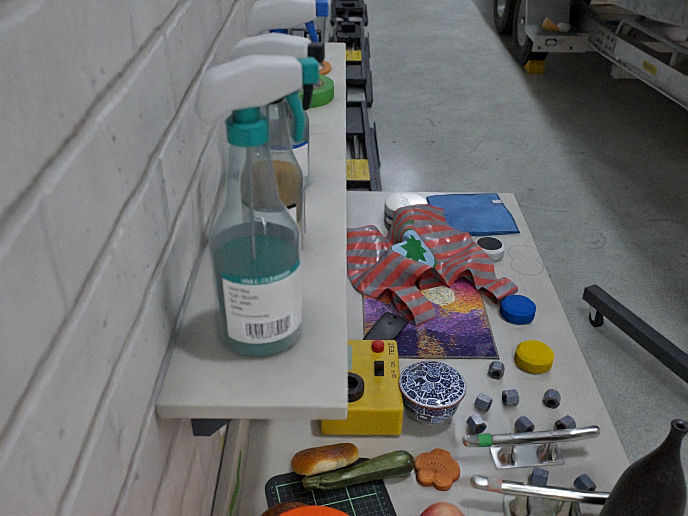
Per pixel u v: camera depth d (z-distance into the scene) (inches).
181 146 27.45
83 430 17.18
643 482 32.77
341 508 39.21
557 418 45.29
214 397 23.86
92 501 17.86
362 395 43.13
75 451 16.67
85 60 17.06
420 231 61.29
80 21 16.70
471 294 56.35
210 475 34.48
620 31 173.56
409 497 40.03
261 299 23.98
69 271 16.18
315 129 43.32
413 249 58.28
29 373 14.14
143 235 22.26
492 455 42.48
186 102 28.26
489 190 147.04
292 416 23.87
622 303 114.32
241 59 21.08
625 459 42.52
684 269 122.87
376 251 60.34
